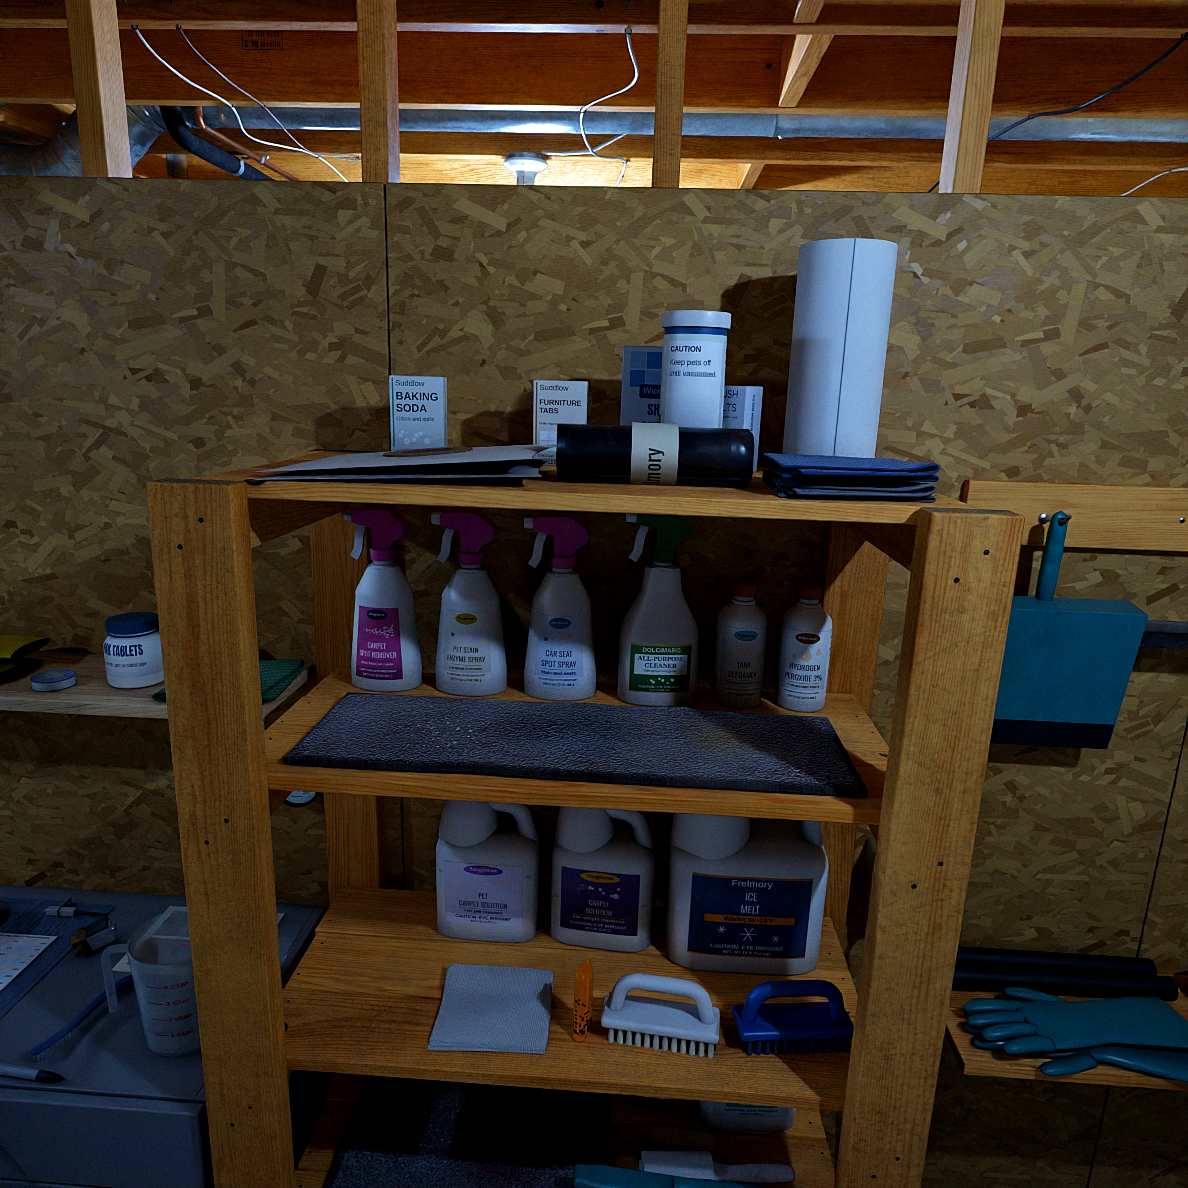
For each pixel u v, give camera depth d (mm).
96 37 1146
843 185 2474
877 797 923
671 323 933
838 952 1245
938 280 1136
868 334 989
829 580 1203
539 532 1148
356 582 1248
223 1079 986
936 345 1156
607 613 1277
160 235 1185
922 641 807
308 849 1408
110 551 1303
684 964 1198
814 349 1006
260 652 1328
